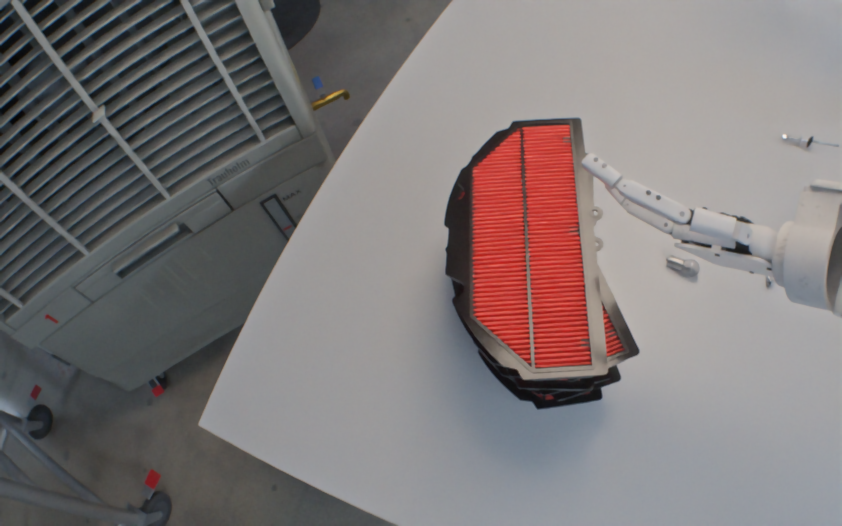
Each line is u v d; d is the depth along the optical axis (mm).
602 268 837
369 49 2016
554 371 589
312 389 781
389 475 745
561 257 631
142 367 1376
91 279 1013
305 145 1100
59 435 1530
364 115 1903
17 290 914
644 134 915
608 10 1018
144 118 834
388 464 749
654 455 754
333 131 1883
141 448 1526
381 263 842
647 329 808
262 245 1281
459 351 799
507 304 617
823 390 779
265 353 798
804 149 912
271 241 1288
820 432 761
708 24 1009
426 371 790
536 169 671
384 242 853
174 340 1373
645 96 942
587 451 756
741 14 1024
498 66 966
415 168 895
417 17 2071
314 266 842
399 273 836
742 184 886
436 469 748
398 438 761
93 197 901
